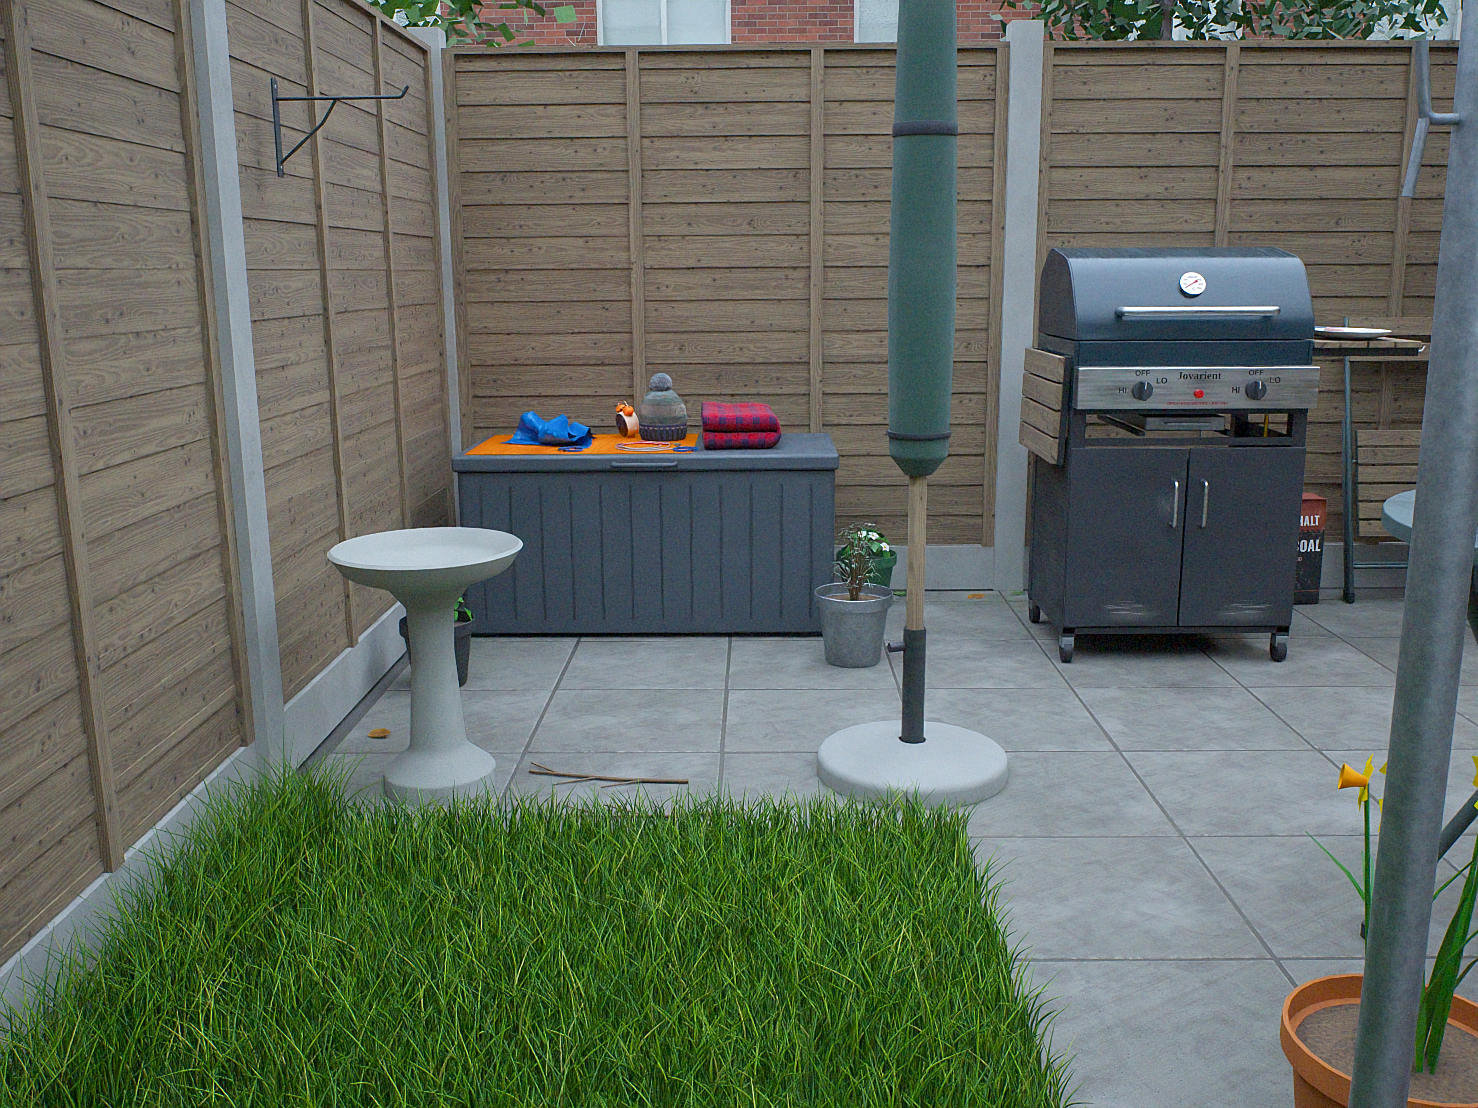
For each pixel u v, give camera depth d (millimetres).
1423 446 1071
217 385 2450
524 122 4154
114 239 2085
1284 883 2294
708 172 4178
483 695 3365
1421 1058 1397
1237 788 2716
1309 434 4331
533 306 4277
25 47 1798
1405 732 1110
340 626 3220
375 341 3518
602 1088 1717
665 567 3829
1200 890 2271
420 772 2678
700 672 3543
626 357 4305
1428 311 4239
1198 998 1934
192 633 2376
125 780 2111
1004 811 2617
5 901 1773
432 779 2666
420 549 2813
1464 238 1017
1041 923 2163
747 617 3858
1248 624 3548
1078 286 3429
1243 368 3359
